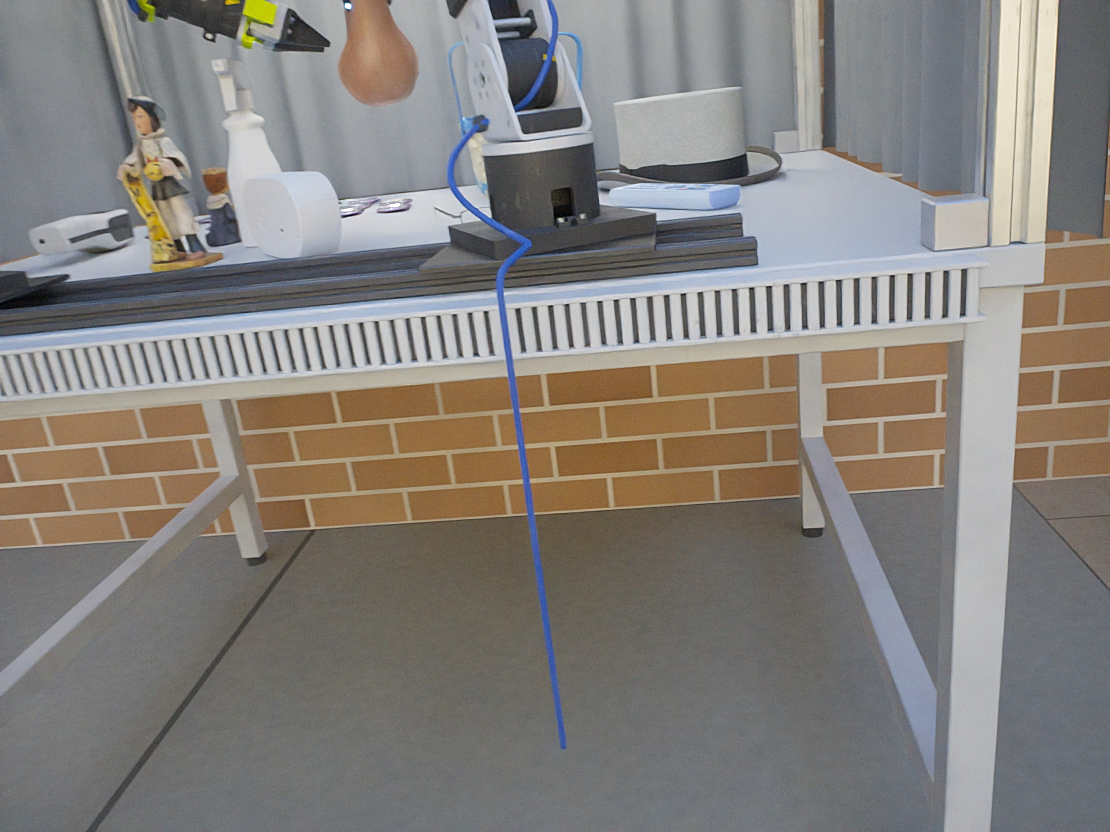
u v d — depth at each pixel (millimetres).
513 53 722
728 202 1014
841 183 1109
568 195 750
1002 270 663
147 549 1623
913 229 763
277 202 994
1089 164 652
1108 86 615
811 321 661
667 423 1982
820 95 1724
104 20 1641
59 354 739
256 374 723
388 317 693
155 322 761
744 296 660
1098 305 1815
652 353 724
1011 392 704
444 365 746
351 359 713
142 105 1022
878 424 1942
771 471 2000
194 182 1799
